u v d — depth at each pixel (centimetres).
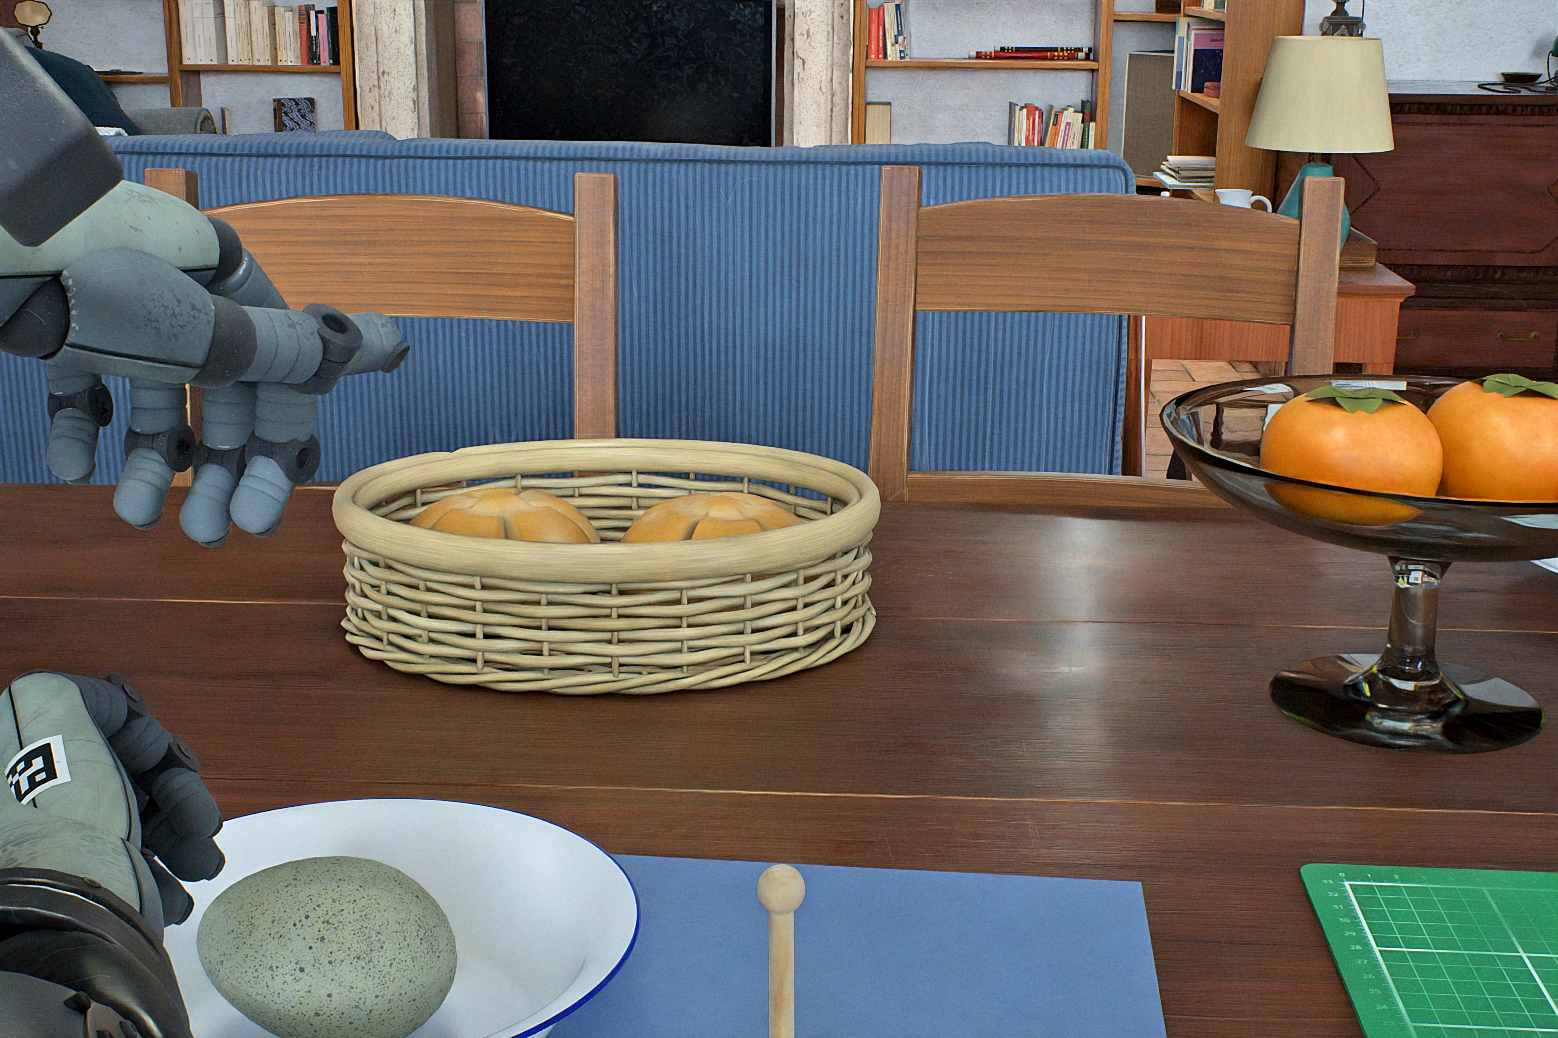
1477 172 490.5
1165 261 161.2
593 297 155.0
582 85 647.1
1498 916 70.3
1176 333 341.1
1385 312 338.4
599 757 84.0
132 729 48.5
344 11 649.7
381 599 93.1
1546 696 91.9
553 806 79.2
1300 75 327.0
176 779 48.8
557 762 83.5
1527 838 77.1
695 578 89.7
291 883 59.2
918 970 66.6
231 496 53.4
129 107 682.7
